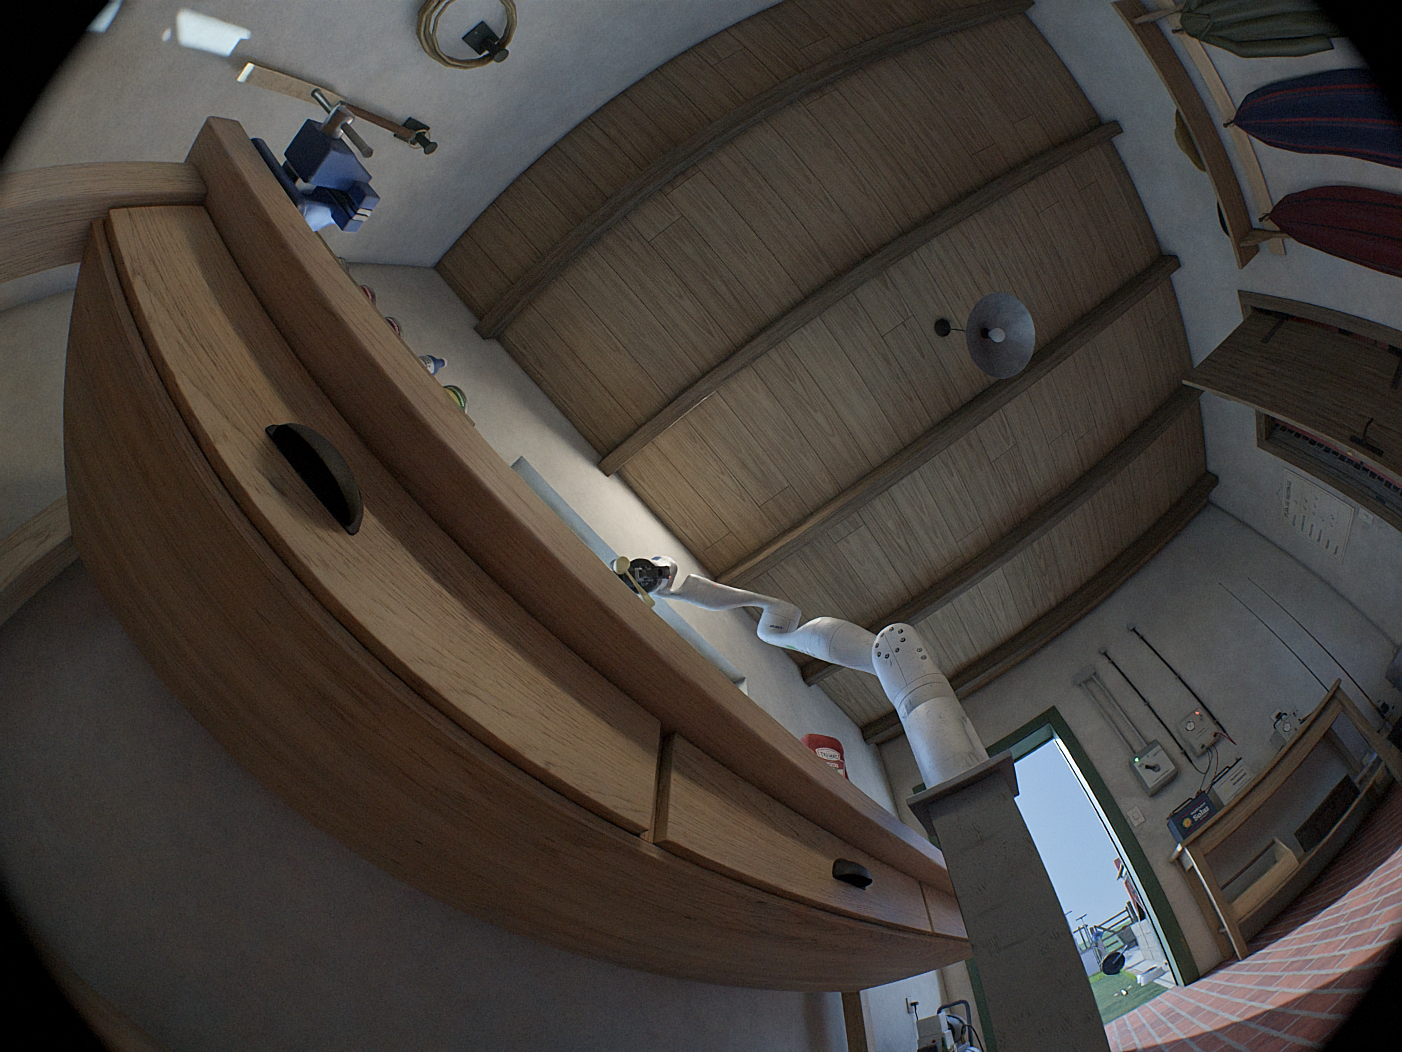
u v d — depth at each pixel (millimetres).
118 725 199
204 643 221
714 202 1694
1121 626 2436
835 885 449
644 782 338
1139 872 1251
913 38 1139
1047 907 262
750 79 1399
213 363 172
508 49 782
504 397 1723
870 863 561
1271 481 1493
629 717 378
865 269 1711
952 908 713
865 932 461
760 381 2069
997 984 226
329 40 333
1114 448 2161
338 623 213
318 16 248
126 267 92
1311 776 668
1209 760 1286
